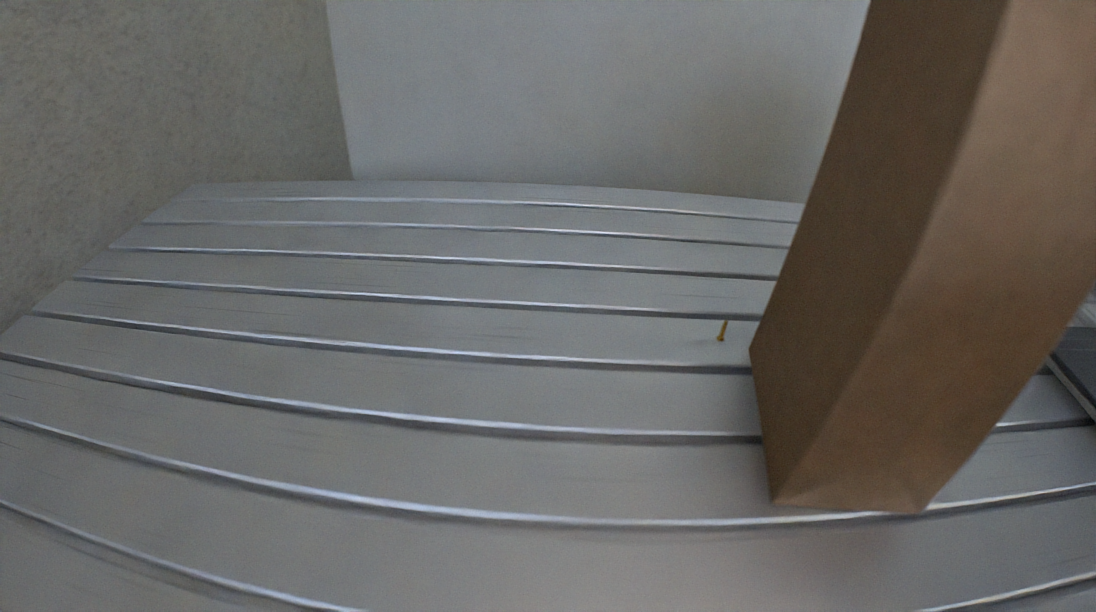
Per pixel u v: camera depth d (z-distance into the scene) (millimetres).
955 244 134
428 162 1168
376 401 290
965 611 183
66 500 202
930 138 133
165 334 327
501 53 998
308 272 403
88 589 167
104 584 171
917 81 140
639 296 388
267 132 808
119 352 306
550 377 313
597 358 329
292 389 292
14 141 338
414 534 220
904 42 150
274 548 205
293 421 271
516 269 414
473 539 220
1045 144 109
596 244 453
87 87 417
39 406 253
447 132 1118
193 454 243
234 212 500
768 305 310
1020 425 273
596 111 1066
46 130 374
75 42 387
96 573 174
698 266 427
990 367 164
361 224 479
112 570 178
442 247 441
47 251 394
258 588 187
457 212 499
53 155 388
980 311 146
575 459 262
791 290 261
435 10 944
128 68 472
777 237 480
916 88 141
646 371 331
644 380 313
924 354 158
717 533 235
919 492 209
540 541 221
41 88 358
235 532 208
